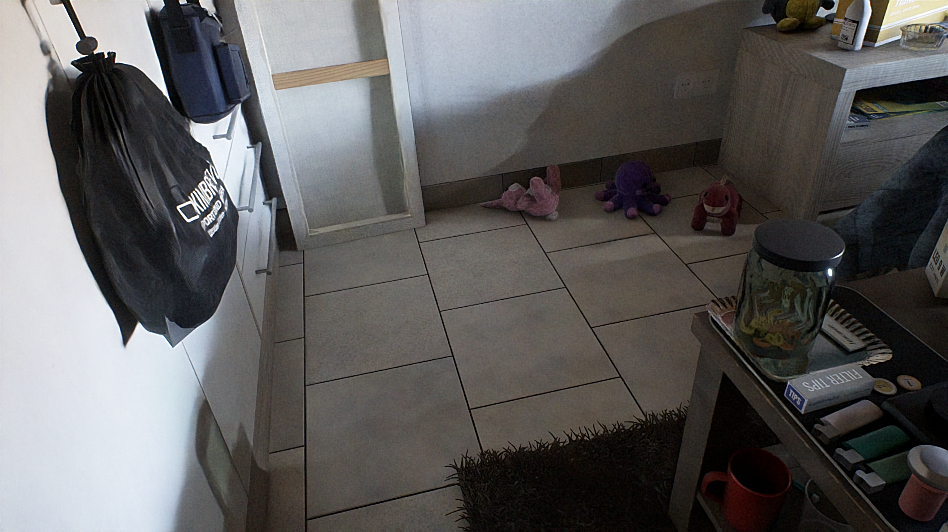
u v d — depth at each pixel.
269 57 1.627
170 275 0.617
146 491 0.647
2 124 0.504
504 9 1.741
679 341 1.444
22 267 0.494
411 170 1.845
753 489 0.941
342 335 1.537
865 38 1.683
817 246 0.685
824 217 1.845
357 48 1.674
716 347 0.795
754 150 1.959
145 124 0.615
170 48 0.964
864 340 0.762
